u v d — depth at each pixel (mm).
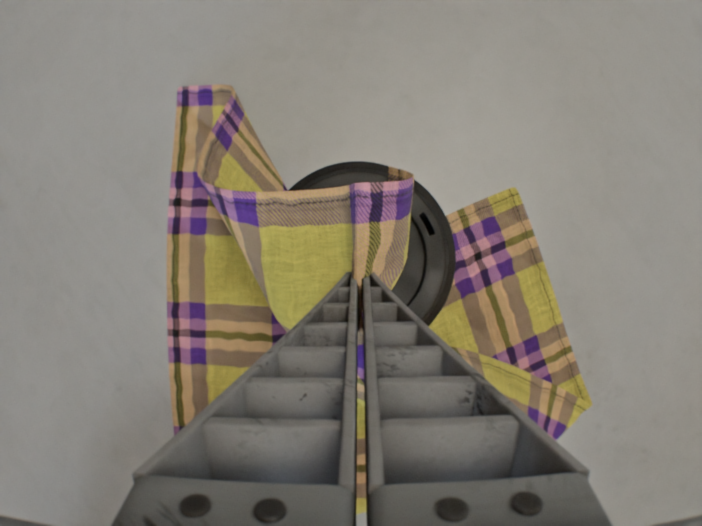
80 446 321
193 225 316
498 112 319
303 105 316
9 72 311
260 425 84
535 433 80
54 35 311
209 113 313
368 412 88
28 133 313
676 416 327
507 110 319
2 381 318
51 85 313
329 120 317
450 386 100
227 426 84
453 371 110
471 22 316
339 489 68
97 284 317
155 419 321
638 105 320
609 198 321
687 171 322
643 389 326
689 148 321
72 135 314
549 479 67
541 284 321
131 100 314
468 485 67
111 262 317
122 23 312
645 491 329
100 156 315
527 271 321
